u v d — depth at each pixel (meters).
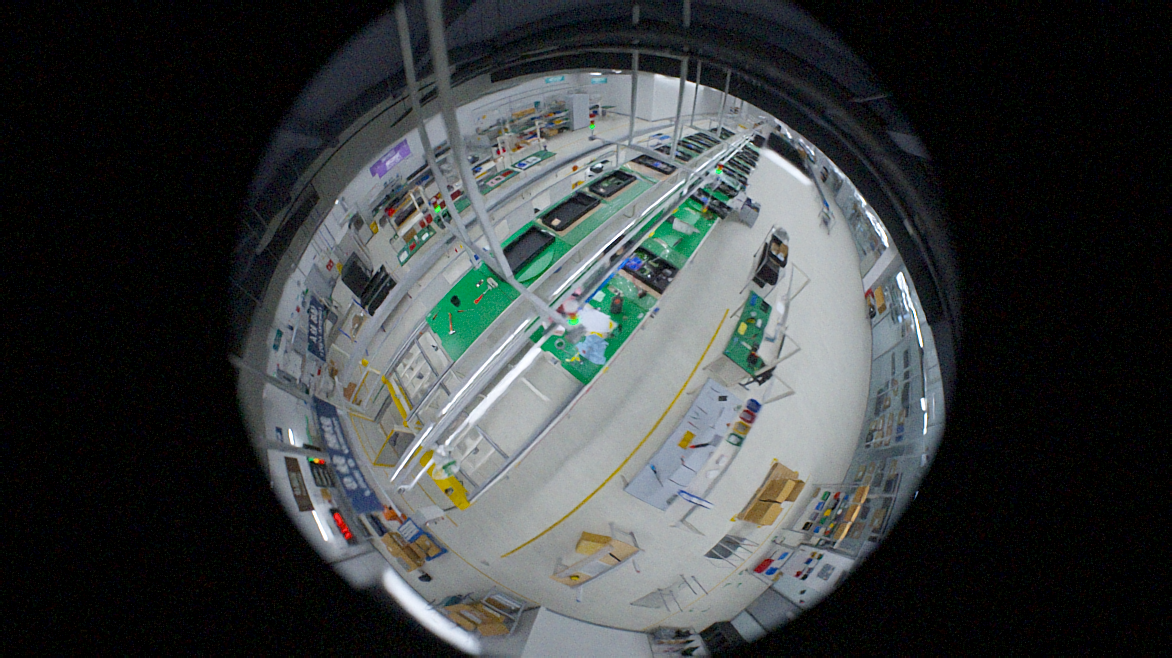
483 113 6.278
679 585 1.088
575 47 1.065
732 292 3.954
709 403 2.369
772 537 1.326
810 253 4.650
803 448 2.370
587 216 3.661
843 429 2.188
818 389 2.902
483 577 1.157
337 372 2.786
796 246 4.710
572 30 0.364
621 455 2.795
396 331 3.604
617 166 3.228
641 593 1.150
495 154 6.788
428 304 2.079
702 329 3.632
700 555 1.628
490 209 2.245
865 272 4.079
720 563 1.340
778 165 7.996
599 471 2.686
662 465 2.069
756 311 2.875
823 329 3.523
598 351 2.659
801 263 4.416
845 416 2.347
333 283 4.218
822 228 5.497
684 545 1.855
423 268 2.025
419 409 2.273
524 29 1.452
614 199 3.883
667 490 1.911
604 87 7.771
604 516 2.314
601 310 2.899
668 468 2.046
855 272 4.573
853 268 4.666
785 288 4.023
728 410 2.308
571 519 2.282
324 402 0.514
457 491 1.774
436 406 2.796
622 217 4.790
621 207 3.776
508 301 2.966
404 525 1.346
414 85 0.392
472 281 3.124
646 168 4.471
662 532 2.084
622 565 1.312
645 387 3.243
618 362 3.420
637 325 2.807
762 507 1.692
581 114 6.962
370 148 2.975
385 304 1.763
